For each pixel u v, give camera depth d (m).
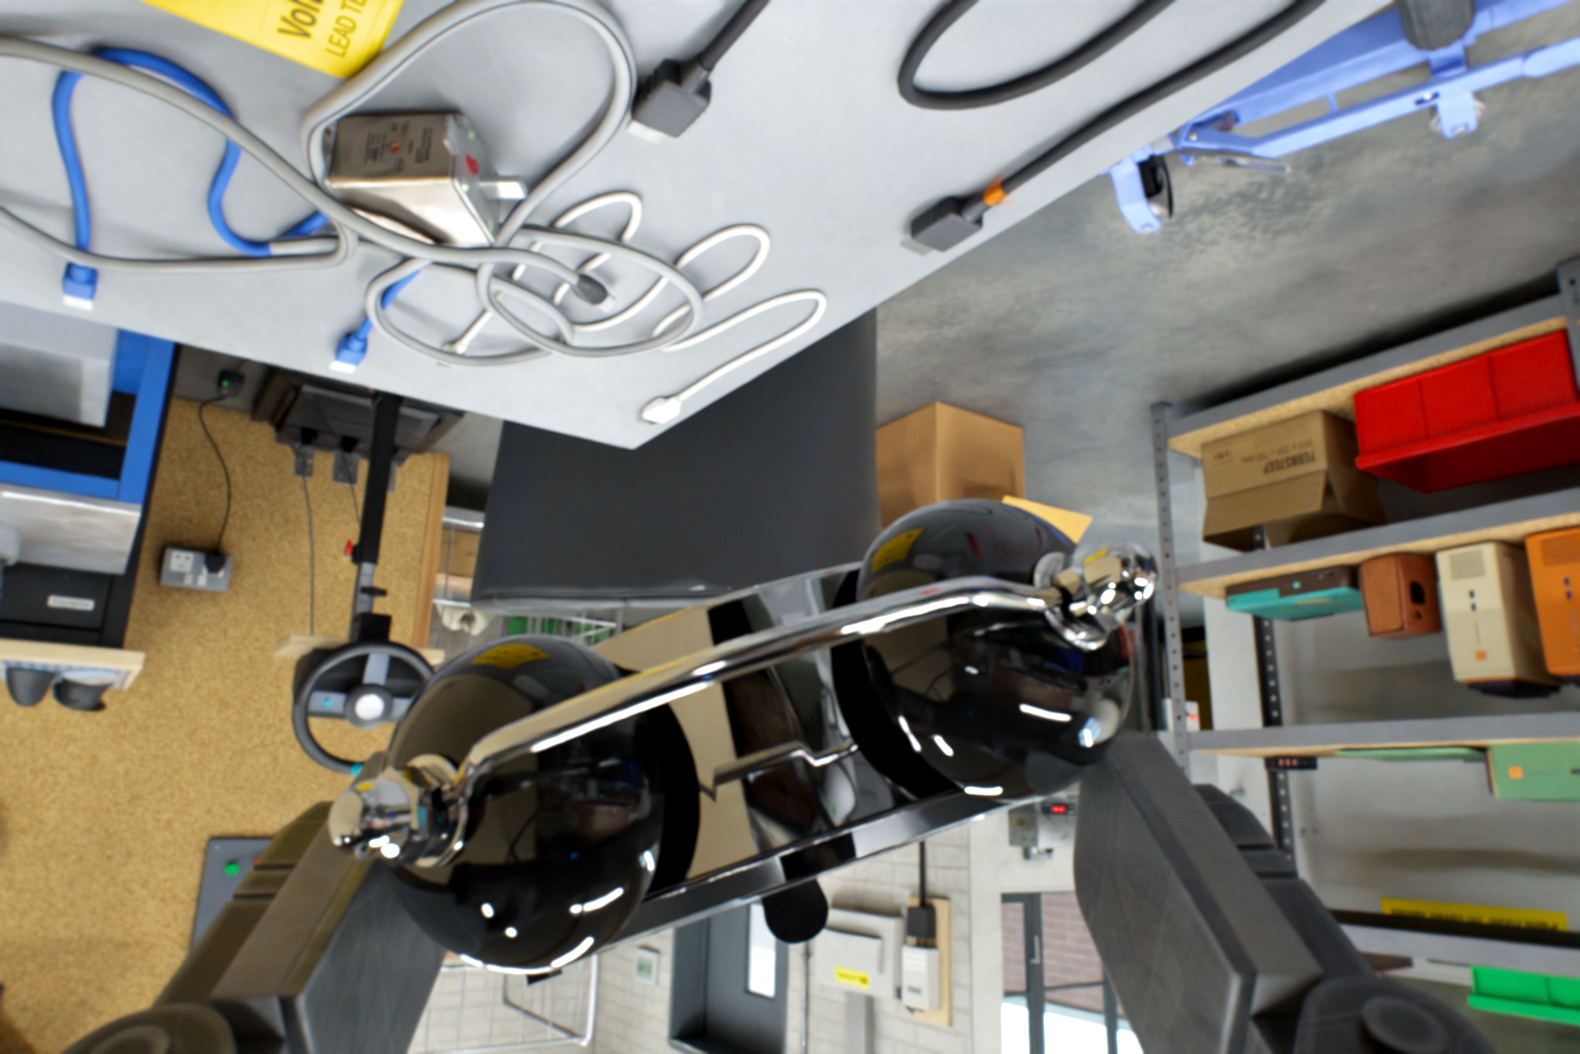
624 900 0.080
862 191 0.430
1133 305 2.050
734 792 0.087
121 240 0.485
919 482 2.557
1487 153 1.558
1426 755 2.063
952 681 0.081
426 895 0.080
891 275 0.497
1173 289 1.984
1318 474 2.250
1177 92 0.366
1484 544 1.950
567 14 0.338
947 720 0.082
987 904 3.500
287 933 0.081
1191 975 0.085
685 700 0.090
